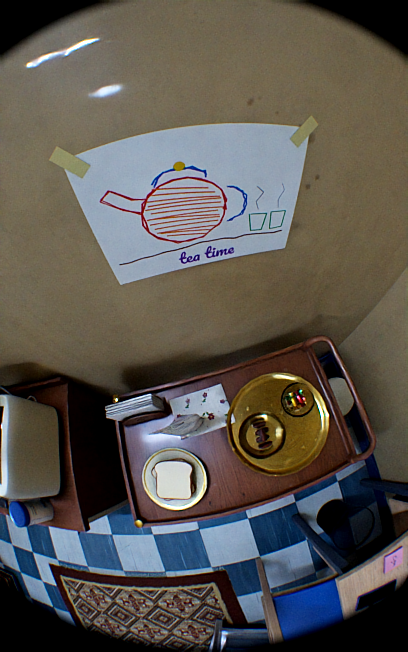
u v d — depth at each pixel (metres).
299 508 0.852
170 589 0.593
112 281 0.319
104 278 0.309
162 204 0.237
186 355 0.627
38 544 0.688
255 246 0.335
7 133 0.099
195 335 0.538
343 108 0.148
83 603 0.423
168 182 0.214
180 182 0.218
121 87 0.112
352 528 0.622
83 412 0.582
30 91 0.077
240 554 0.733
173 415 0.593
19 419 0.332
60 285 0.290
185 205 0.246
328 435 0.500
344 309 0.678
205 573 0.667
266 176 0.231
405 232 0.381
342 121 0.164
